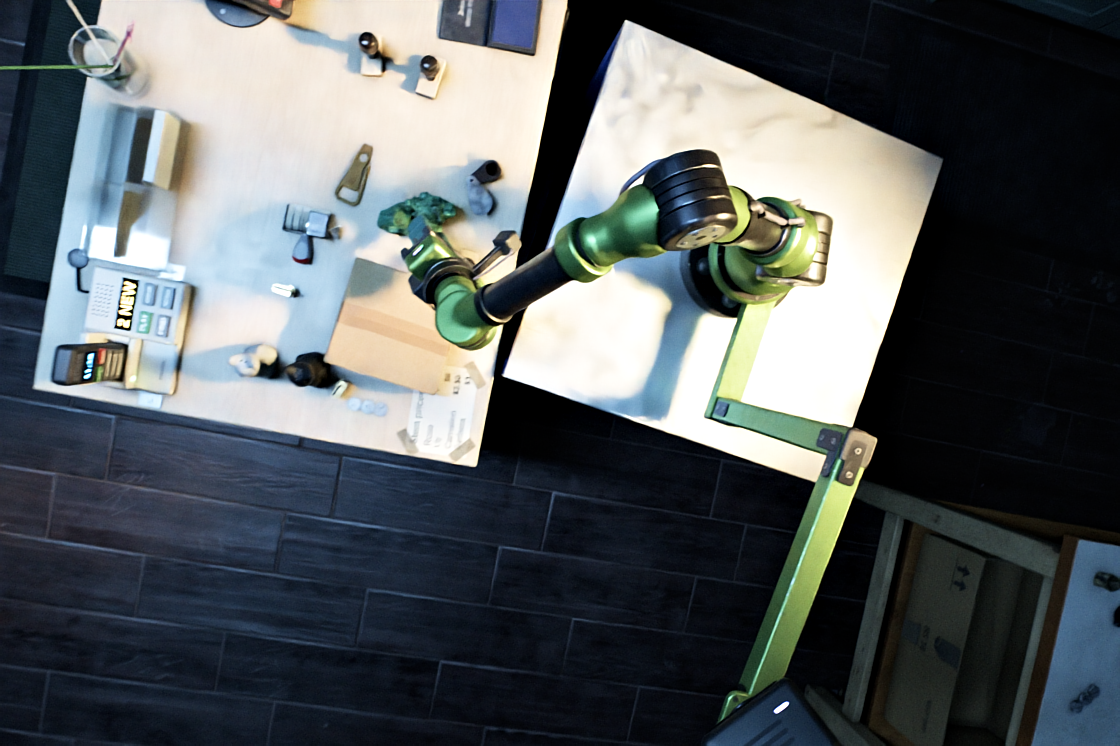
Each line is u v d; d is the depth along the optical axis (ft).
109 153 3.511
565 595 7.114
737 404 3.426
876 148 4.035
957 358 7.582
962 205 7.465
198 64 3.546
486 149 3.781
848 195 4.028
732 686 7.441
